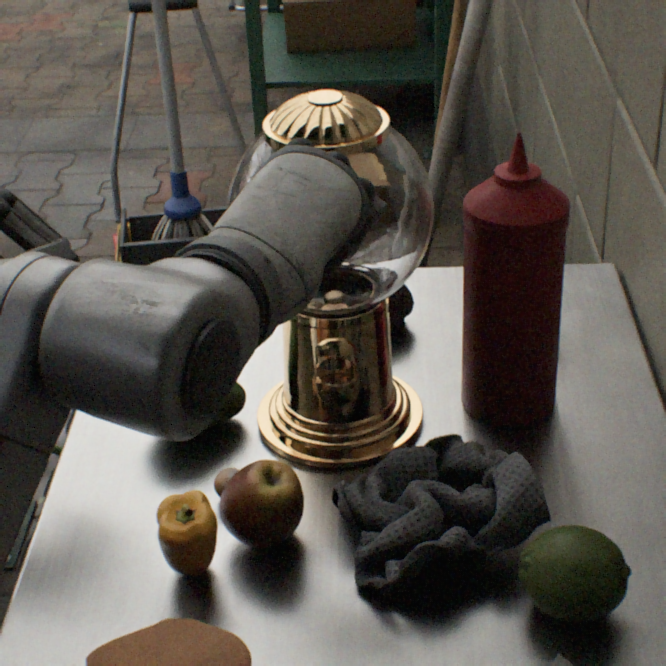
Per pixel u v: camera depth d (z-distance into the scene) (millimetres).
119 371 569
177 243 2285
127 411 577
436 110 3482
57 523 929
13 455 599
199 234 2323
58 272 605
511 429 1006
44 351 585
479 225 924
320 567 877
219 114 3888
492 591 851
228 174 3507
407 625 827
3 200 939
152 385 564
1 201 929
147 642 794
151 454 996
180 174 2275
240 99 3990
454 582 859
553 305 960
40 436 616
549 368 991
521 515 850
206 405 590
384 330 962
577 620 805
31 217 954
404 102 3915
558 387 1054
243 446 1000
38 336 593
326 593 855
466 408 1027
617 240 1247
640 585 850
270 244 675
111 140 3748
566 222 931
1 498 599
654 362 1088
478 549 845
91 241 3190
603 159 1321
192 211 2301
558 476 953
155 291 581
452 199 3316
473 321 974
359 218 710
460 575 865
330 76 3511
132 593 862
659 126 1054
